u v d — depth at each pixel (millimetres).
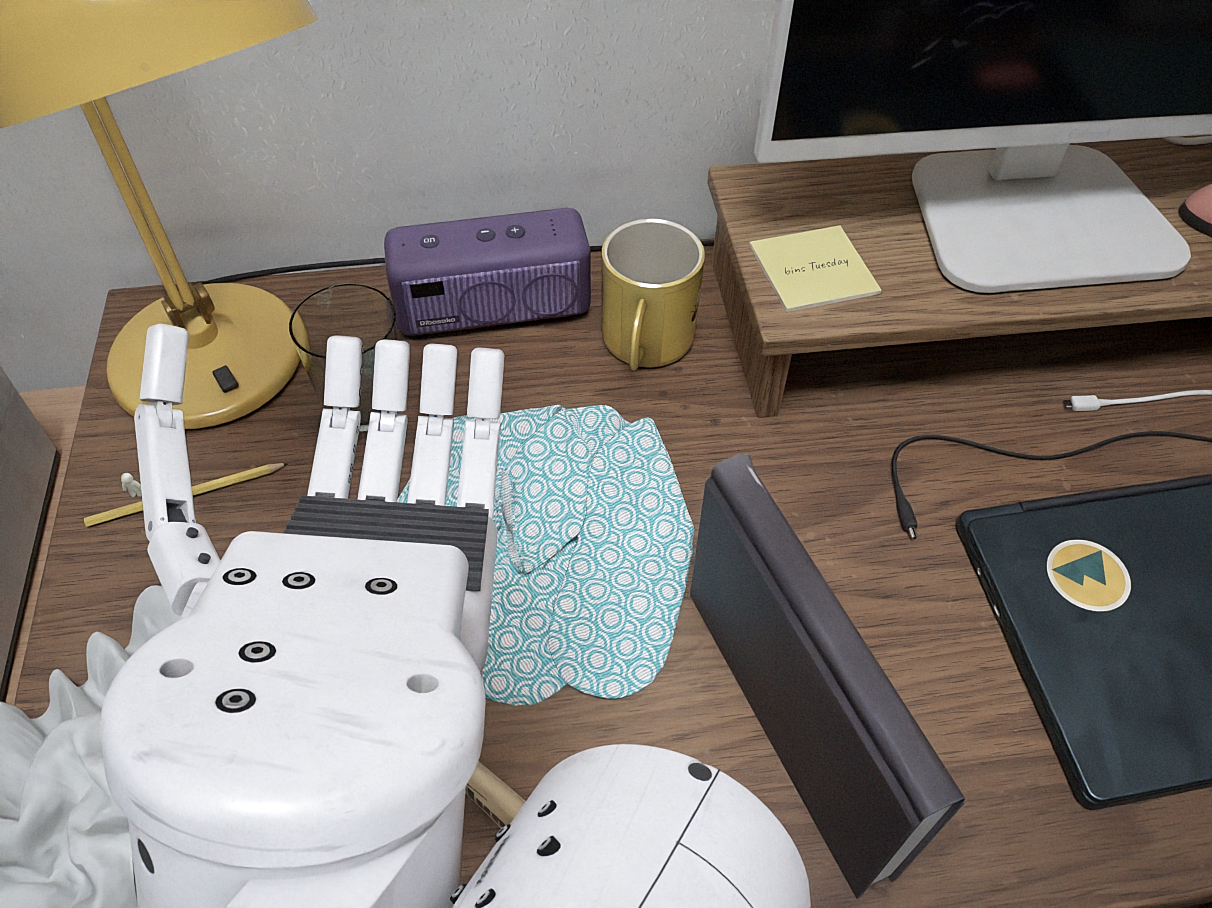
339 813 193
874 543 740
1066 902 589
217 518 747
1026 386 836
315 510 380
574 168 898
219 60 773
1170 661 663
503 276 812
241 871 197
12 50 352
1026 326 750
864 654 520
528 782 630
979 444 793
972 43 653
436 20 772
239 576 258
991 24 643
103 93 353
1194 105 715
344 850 196
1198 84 701
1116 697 647
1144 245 775
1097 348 863
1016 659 679
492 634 688
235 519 747
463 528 379
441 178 887
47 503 890
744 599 605
